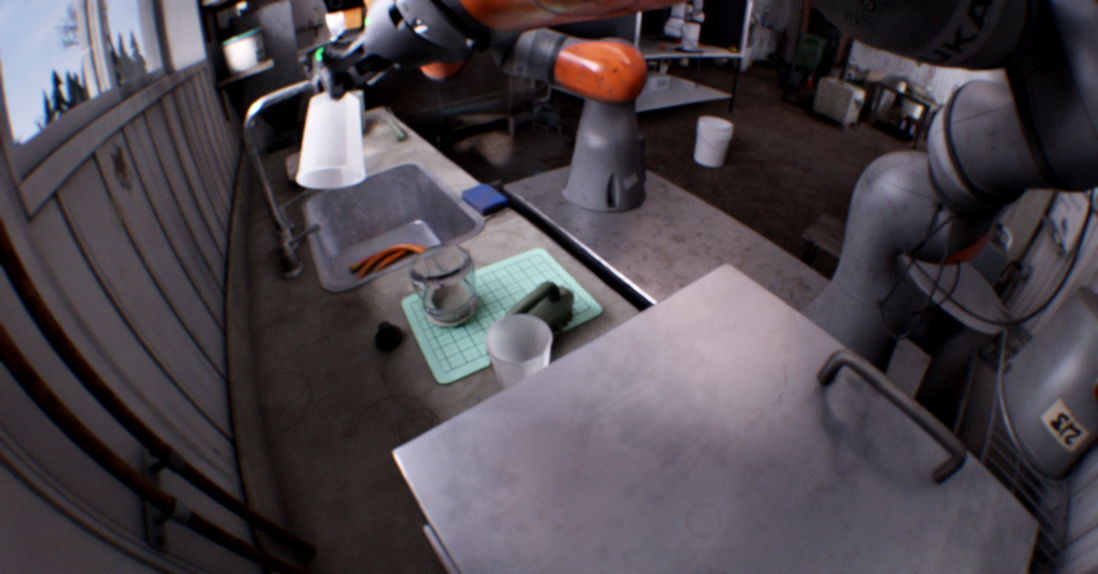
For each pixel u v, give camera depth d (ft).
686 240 3.316
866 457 0.824
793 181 10.629
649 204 3.718
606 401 0.958
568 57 2.735
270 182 3.644
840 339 2.095
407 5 0.597
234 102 3.613
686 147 11.759
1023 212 5.477
